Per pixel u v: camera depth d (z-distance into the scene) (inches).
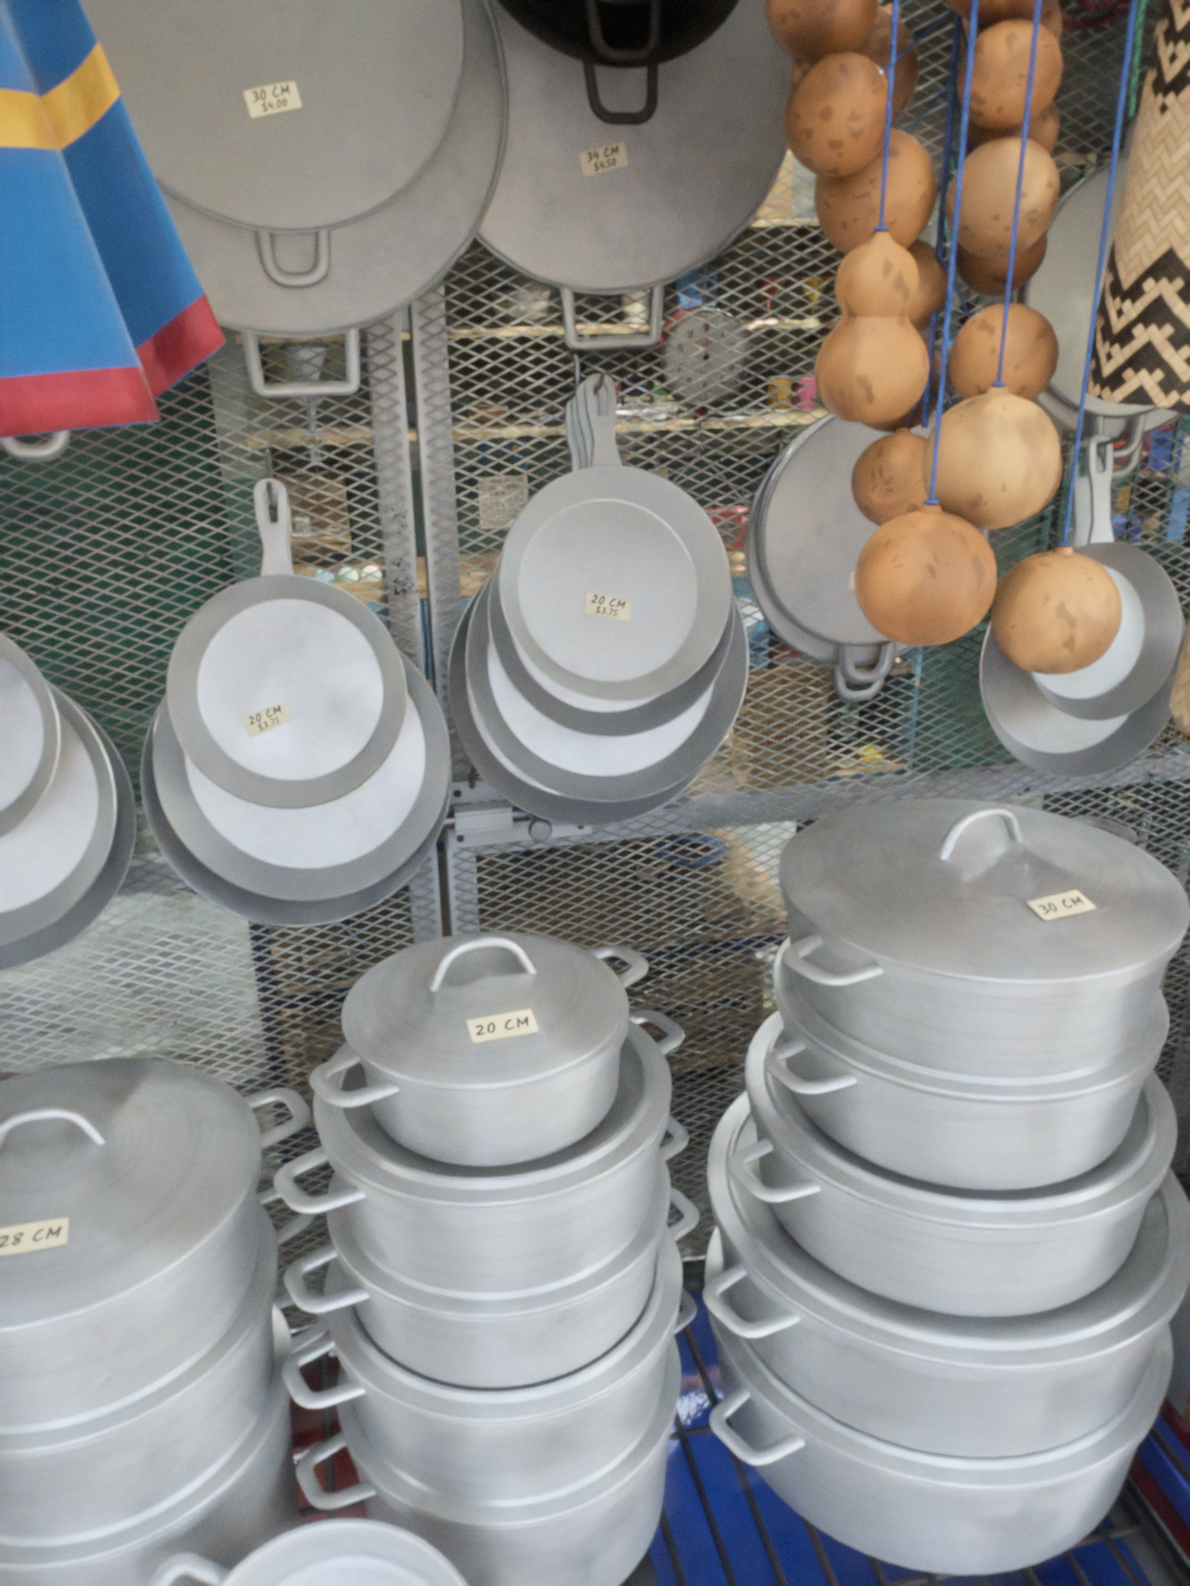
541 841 52.45
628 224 43.93
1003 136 34.03
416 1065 33.31
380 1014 35.14
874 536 30.06
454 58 40.08
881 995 35.58
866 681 51.59
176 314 17.54
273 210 39.72
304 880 46.31
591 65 38.25
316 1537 33.99
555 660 43.06
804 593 49.69
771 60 42.96
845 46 32.71
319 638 43.85
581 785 46.24
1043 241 35.56
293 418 162.68
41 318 16.05
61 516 164.73
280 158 39.39
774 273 169.09
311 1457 39.30
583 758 46.93
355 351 41.65
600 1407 36.10
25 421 16.42
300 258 40.53
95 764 44.24
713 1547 51.08
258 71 38.58
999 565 178.38
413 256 41.51
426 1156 34.50
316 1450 39.54
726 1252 42.81
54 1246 31.94
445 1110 33.39
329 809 46.56
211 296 40.06
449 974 36.18
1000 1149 36.10
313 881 46.29
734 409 174.80
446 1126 33.63
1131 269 32.15
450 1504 37.19
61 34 16.13
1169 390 32.29
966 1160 36.44
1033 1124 35.67
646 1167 35.87
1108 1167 38.27
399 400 44.76
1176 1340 45.45
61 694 42.55
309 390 41.54
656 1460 40.10
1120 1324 37.41
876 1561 41.37
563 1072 33.36
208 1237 32.99
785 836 168.50
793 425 177.48
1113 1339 36.90
